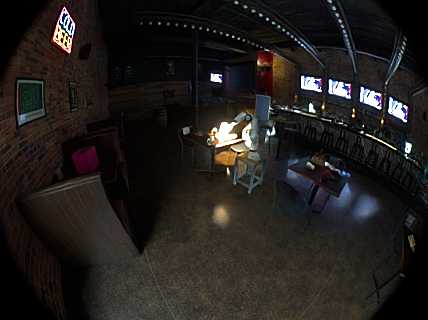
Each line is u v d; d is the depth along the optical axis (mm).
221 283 1019
